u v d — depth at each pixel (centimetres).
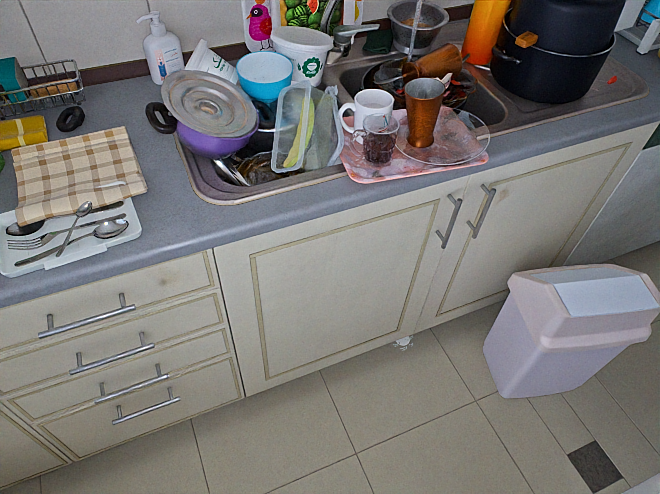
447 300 157.7
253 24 124.1
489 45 126.7
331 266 115.6
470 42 127.6
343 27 121.6
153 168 99.9
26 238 86.4
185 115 95.3
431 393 165.6
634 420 162.4
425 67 118.4
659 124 128.9
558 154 119.4
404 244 121.5
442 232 124.7
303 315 127.5
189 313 106.8
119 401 122.3
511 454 153.8
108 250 85.9
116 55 117.5
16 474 128.6
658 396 168.2
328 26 120.9
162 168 100.0
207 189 96.2
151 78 120.7
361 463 150.3
